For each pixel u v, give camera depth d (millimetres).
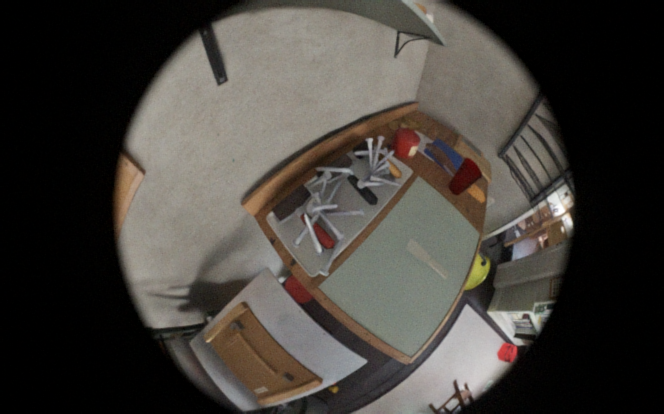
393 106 562
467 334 626
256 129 233
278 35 88
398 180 391
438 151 449
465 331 656
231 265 420
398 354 177
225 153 207
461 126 542
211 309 402
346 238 316
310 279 275
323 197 364
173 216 144
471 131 504
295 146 359
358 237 320
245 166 273
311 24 94
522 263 506
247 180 302
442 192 371
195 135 123
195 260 246
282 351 191
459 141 497
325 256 297
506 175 428
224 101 131
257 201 322
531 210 292
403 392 387
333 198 363
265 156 303
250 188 326
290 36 103
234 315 205
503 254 993
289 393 101
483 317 669
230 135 192
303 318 247
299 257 294
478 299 810
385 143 476
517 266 569
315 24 97
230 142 202
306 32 109
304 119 313
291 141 336
